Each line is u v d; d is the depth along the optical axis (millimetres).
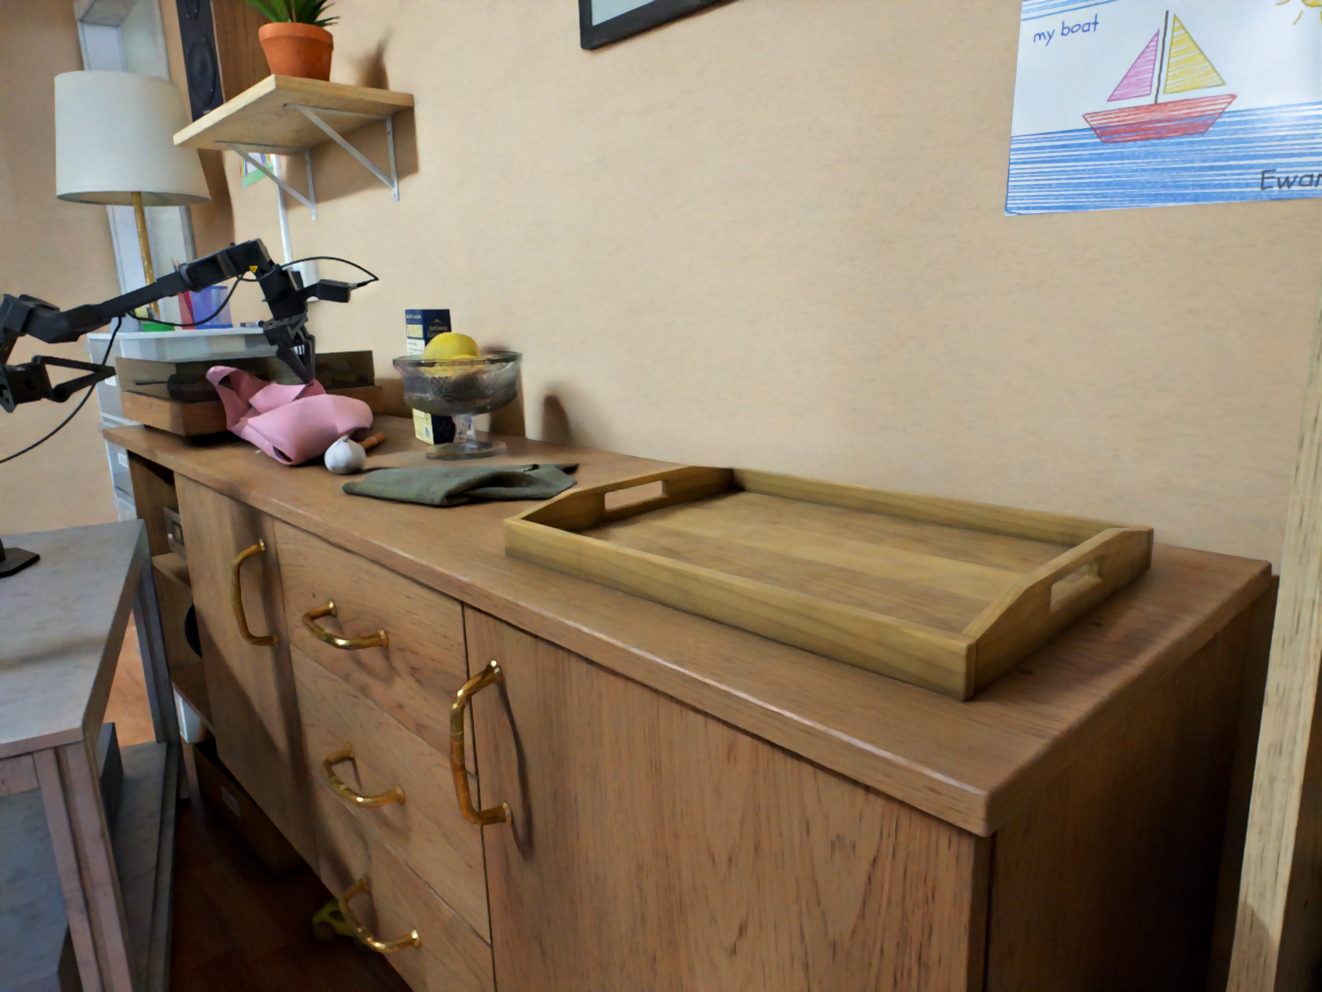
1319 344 344
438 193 1506
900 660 473
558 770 649
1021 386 800
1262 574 642
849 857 446
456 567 713
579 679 606
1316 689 366
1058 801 449
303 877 1482
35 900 1064
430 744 820
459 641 734
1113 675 475
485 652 703
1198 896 689
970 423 844
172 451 1379
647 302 1157
